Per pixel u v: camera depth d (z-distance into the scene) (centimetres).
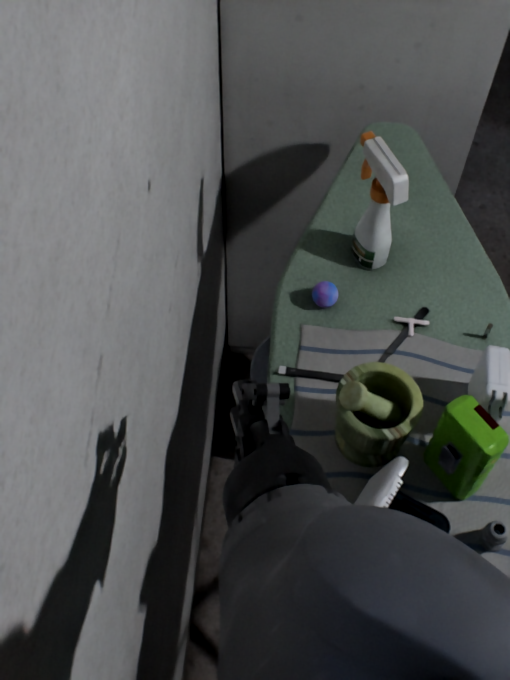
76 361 51.8
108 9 54.1
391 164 98.1
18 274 39.3
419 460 95.9
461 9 121.2
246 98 136.4
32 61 39.4
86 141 50.4
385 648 34.1
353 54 128.3
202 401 145.9
